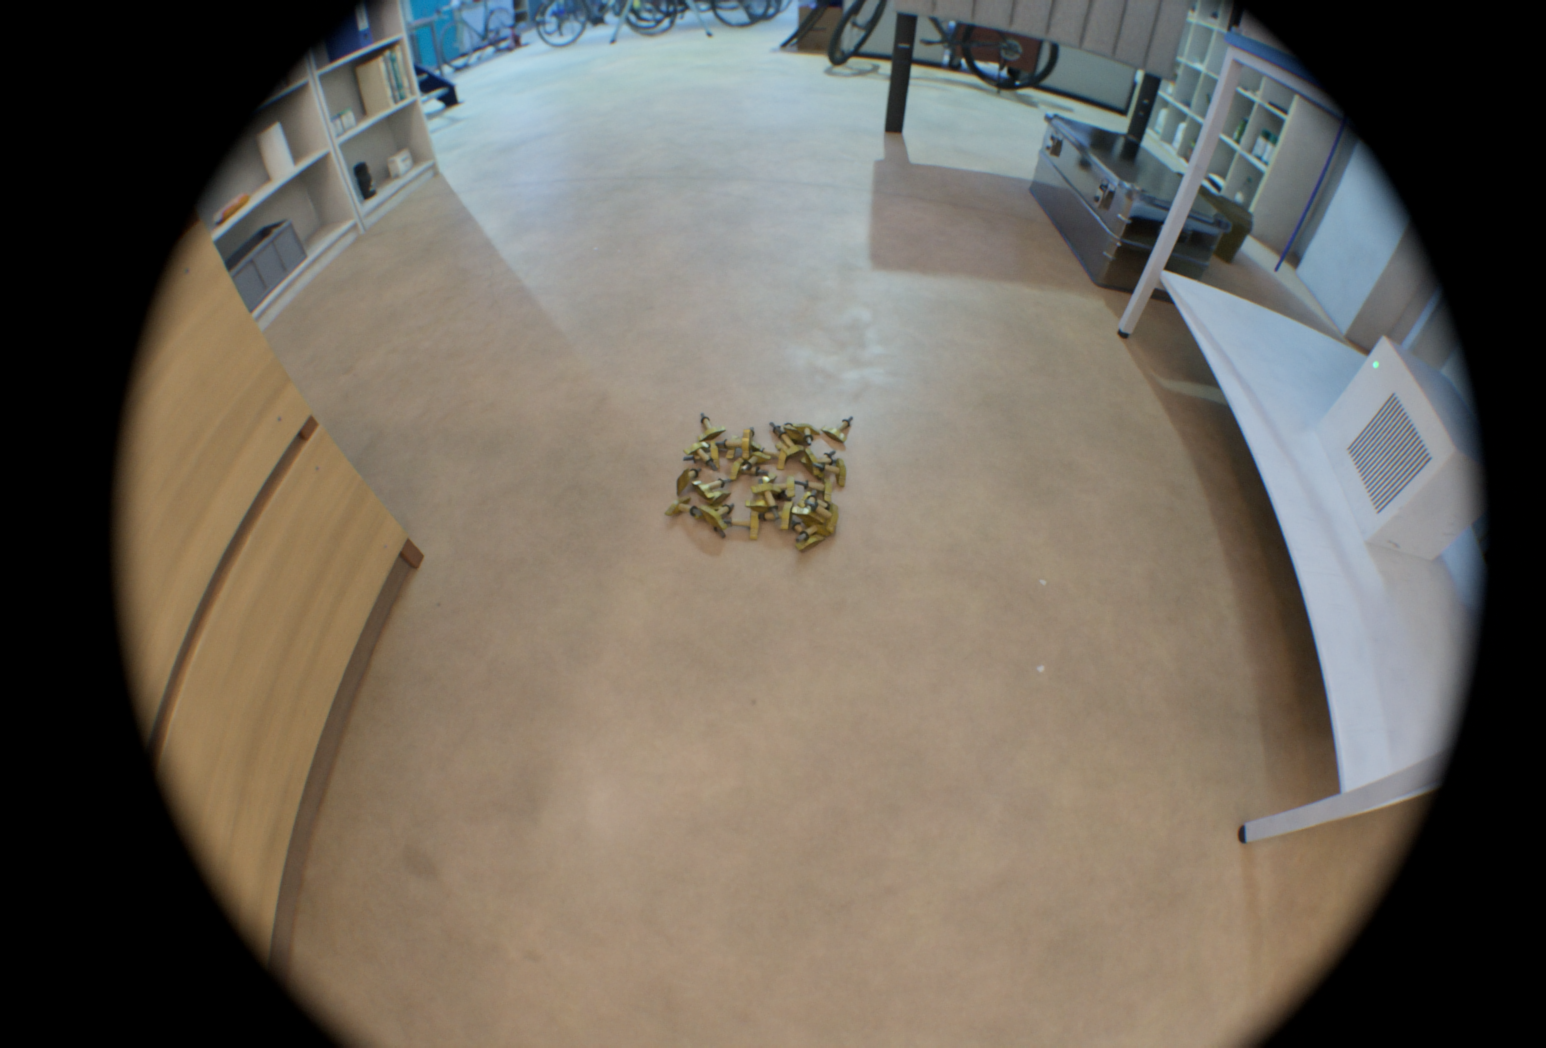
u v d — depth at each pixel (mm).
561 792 712
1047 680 831
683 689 809
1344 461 794
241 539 502
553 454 1051
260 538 523
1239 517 1035
